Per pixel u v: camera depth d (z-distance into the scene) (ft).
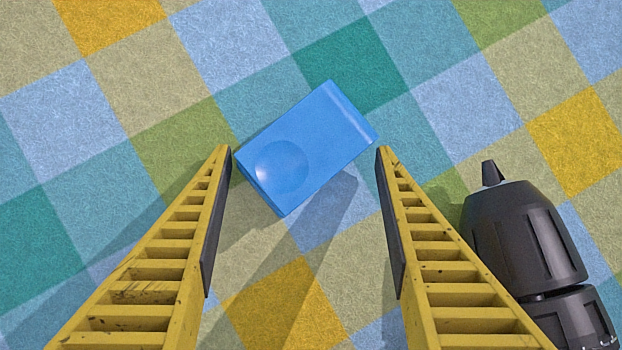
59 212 0.677
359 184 0.725
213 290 0.687
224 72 0.721
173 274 0.486
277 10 0.739
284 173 0.633
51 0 0.705
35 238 0.670
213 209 0.560
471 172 0.745
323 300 0.702
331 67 0.739
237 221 0.701
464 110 0.754
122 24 0.712
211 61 0.721
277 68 0.730
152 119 0.703
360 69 0.743
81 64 0.700
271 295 0.695
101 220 0.681
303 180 0.629
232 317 0.686
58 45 0.700
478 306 0.468
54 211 0.676
